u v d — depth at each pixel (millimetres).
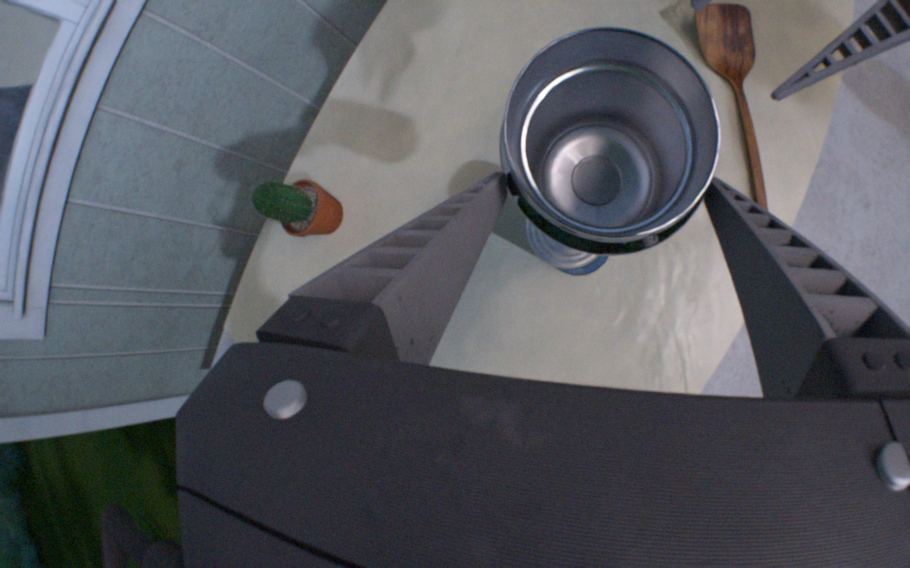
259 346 58
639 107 185
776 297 69
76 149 519
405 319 84
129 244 737
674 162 183
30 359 576
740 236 94
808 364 53
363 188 625
